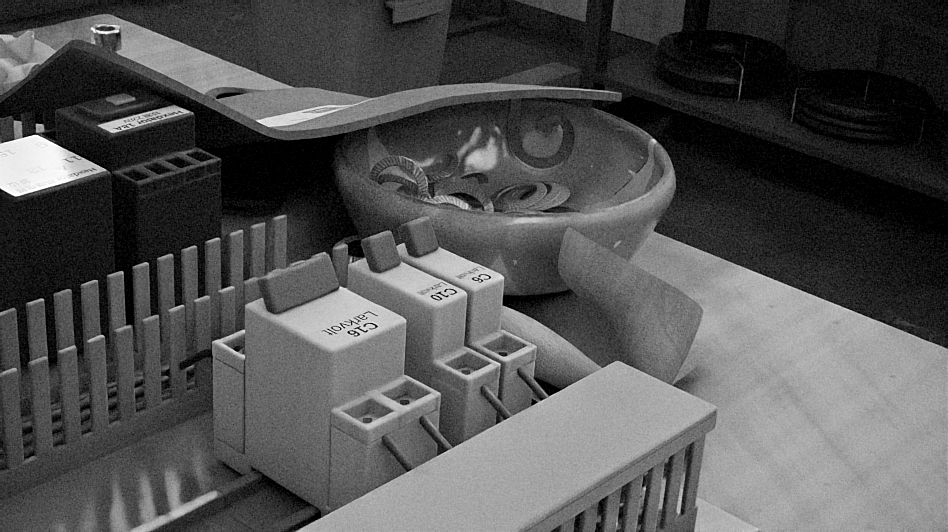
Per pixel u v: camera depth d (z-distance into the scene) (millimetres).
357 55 2552
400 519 462
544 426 515
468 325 565
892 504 588
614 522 510
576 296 729
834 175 3120
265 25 2650
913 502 590
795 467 607
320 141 887
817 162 3179
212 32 3707
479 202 793
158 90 679
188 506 541
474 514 467
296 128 724
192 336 646
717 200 2966
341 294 548
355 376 524
